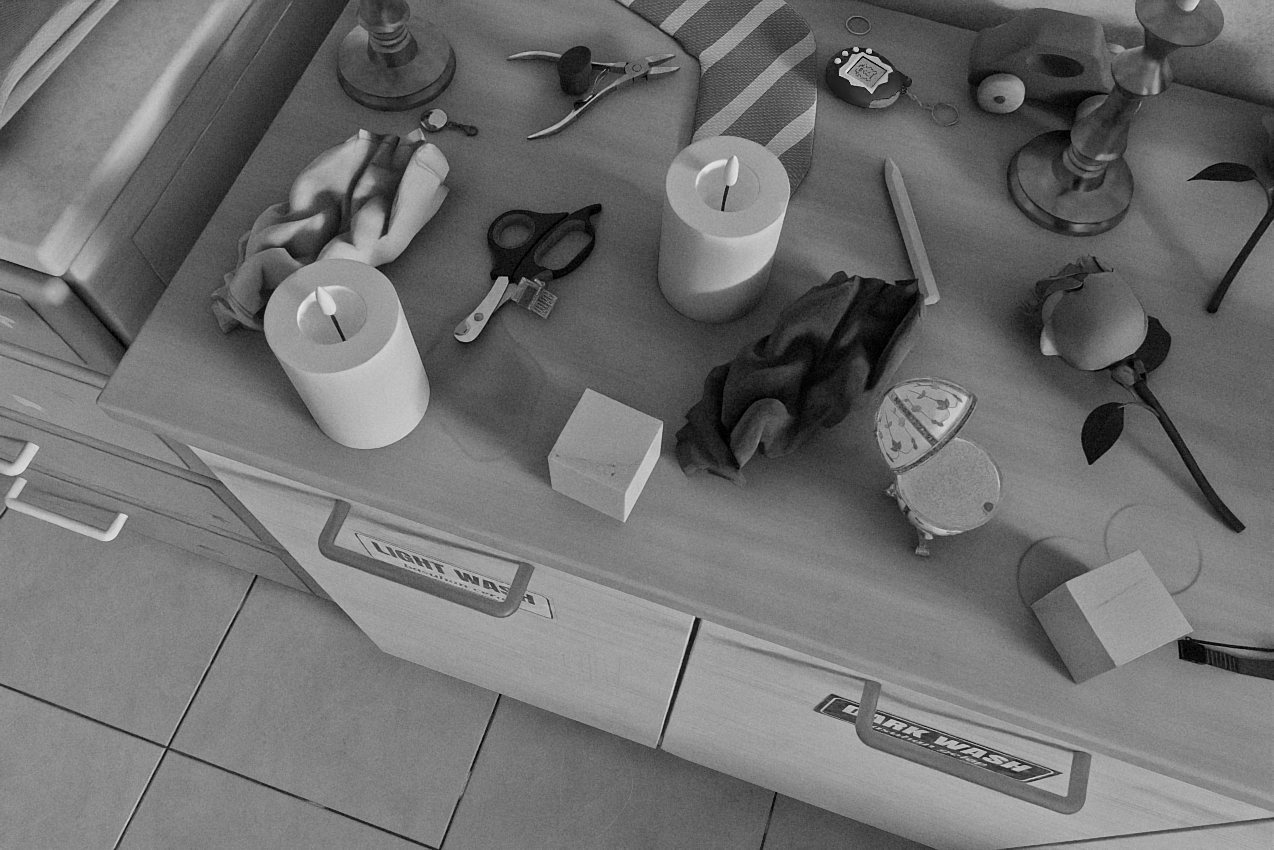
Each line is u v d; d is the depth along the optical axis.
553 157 0.731
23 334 0.762
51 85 0.699
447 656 1.194
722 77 0.761
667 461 0.633
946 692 0.580
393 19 0.708
